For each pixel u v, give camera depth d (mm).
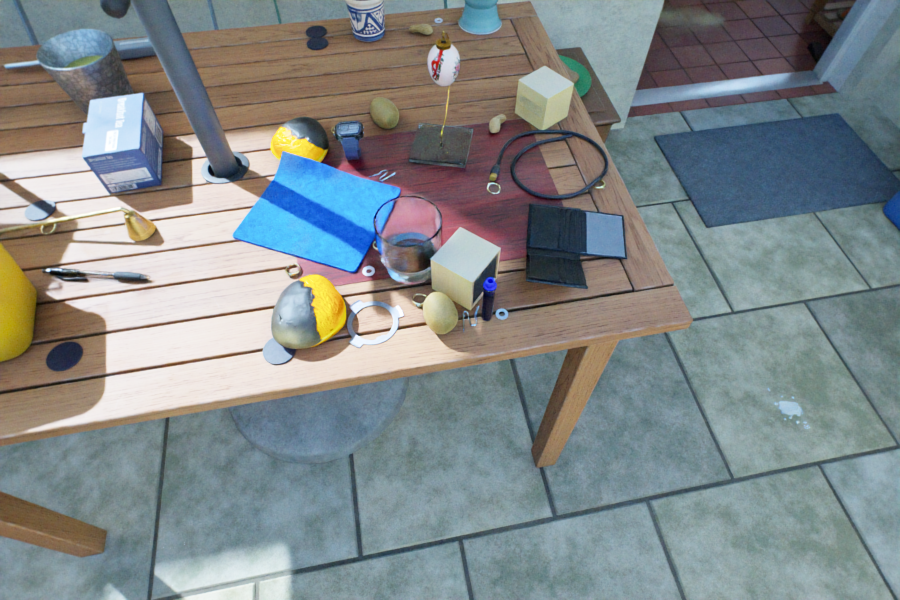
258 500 1280
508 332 685
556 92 851
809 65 2271
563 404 1003
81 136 875
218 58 997
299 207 790
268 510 1268
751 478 1330
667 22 2438
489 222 784
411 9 1515
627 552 1229
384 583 1188
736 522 1268
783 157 1943
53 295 707
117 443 1350
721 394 1445
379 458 1339
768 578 1204
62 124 895
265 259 743
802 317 1582
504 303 709
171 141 872
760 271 1673
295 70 980
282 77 968
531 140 883
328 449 1295
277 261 742
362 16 987
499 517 1267
